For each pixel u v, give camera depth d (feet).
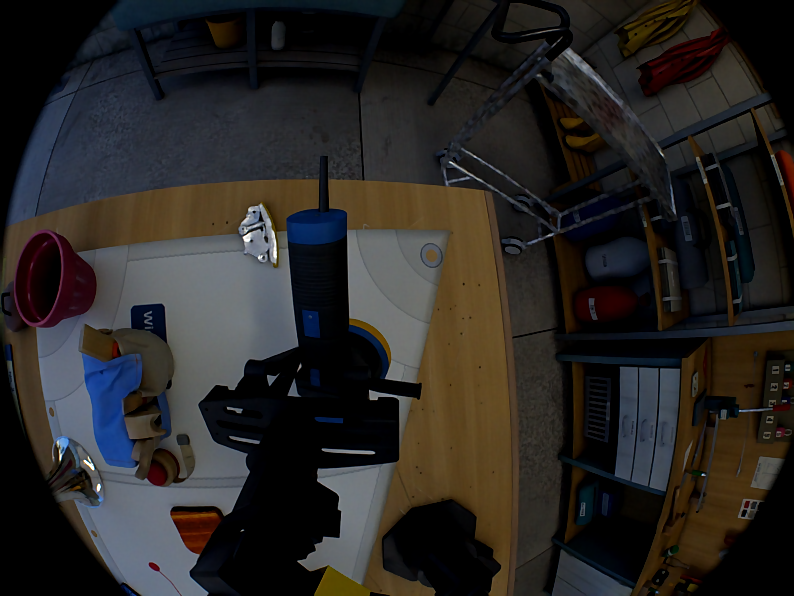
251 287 1.372
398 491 1.511
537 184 5.903
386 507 1.471
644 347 4.293
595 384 4.900
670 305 3.308
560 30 1.579
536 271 5.542
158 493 0.997
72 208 0.945
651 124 4.198
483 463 1.733
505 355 1.880
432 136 5.035
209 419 0.575
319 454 0.605
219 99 3.665
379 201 1.682
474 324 1.817
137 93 3.026
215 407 0.562
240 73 3.820
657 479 3.030
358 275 1.586
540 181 5.959
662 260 3.421
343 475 1.415
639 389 3.642
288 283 1.445
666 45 3.102
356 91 4.554
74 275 0.754
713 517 2.538
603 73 4.886
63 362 0.855
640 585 2.474
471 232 1.891
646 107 4.176
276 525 0.317
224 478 1.177
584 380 5.164
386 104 4.774
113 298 1.060
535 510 4.982
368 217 1.646
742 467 2.339
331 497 0.443
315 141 4.224
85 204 0.992
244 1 2.117
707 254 3.599
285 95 4.102
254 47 3.025
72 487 0.613
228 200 1.365
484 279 1.884
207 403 0.559
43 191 2.172
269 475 0.419
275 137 3.990
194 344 1.228
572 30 4.518
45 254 0.697
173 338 1.187
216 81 3.648
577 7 3.786
